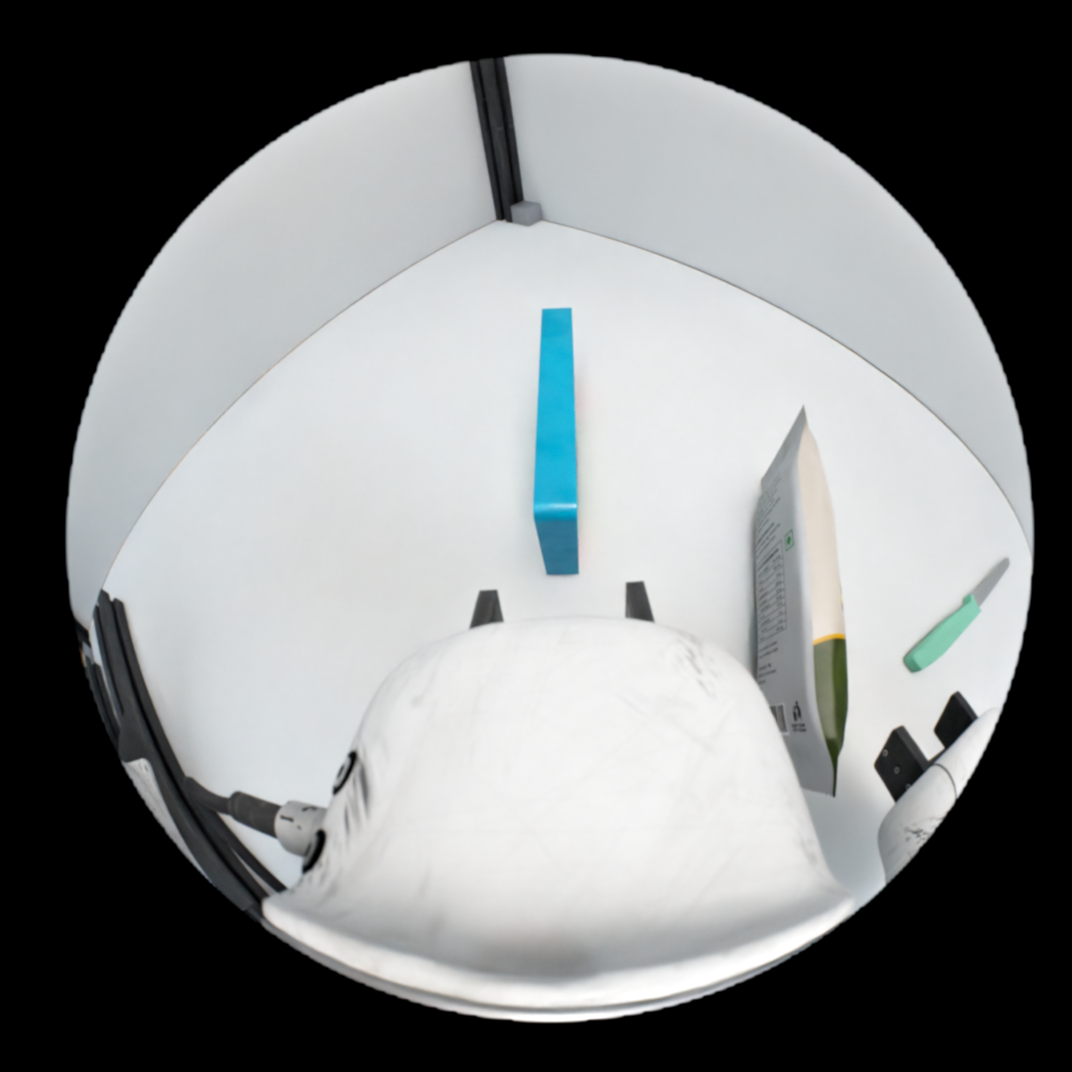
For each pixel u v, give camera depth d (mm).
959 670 186
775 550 193
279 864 170
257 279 285
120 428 233
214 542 275
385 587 248
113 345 164
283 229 268
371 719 56
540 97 270
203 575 263
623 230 392
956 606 206
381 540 262
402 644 232
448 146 324
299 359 361
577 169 351
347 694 221
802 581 161
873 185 144
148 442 276
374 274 390
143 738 160
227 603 251
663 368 309
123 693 179
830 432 275
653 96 212
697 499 258
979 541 223
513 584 243
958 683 182
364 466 290
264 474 298
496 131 322
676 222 342
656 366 311
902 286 219
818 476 177
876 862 140
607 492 264
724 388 297
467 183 384
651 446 277
